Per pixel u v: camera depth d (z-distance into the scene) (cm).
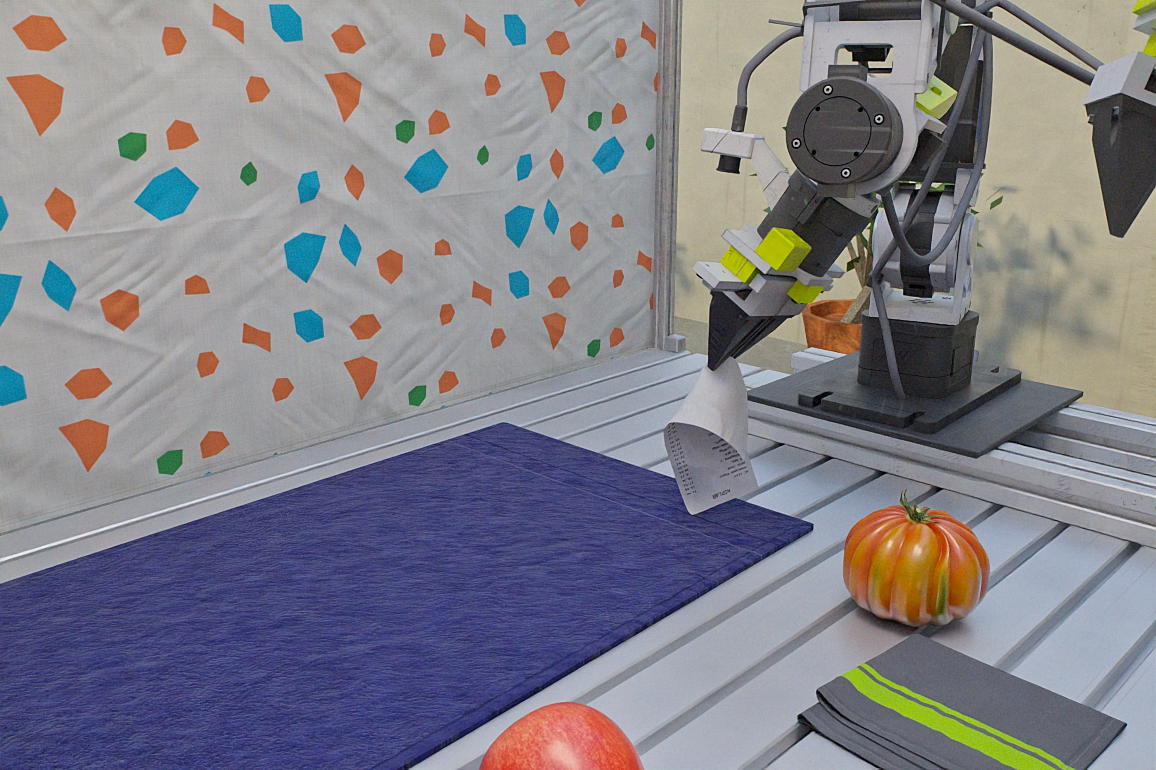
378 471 91.3
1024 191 398.0
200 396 89.9
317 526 80.5
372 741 55.0
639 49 120.2
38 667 61.7
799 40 454.5
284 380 95.5
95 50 78.2
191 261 86.9
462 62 102.6
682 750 55.0
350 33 93.2
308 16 90.0
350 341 99.8
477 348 111.5
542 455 95.0
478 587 71.1
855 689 59.0
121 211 82.0
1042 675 61.7
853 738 55.6
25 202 76.9
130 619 67.0
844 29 65.2
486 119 106.2
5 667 61.7
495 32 104.8
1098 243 382.5
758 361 456.5
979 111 87.6
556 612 67.9
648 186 126.0
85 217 80.1
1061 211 389.7
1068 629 66.7
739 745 55.4
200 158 85.7
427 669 61.5
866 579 66.5
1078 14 372.0
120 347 84.0
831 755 54.6
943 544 65.1
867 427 90.3
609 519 81.7
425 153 101.6
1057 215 391.0
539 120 111.4
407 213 101.5
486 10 103.4
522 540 78.1
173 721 56.6
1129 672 64.2
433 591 70.6
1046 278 398.5
